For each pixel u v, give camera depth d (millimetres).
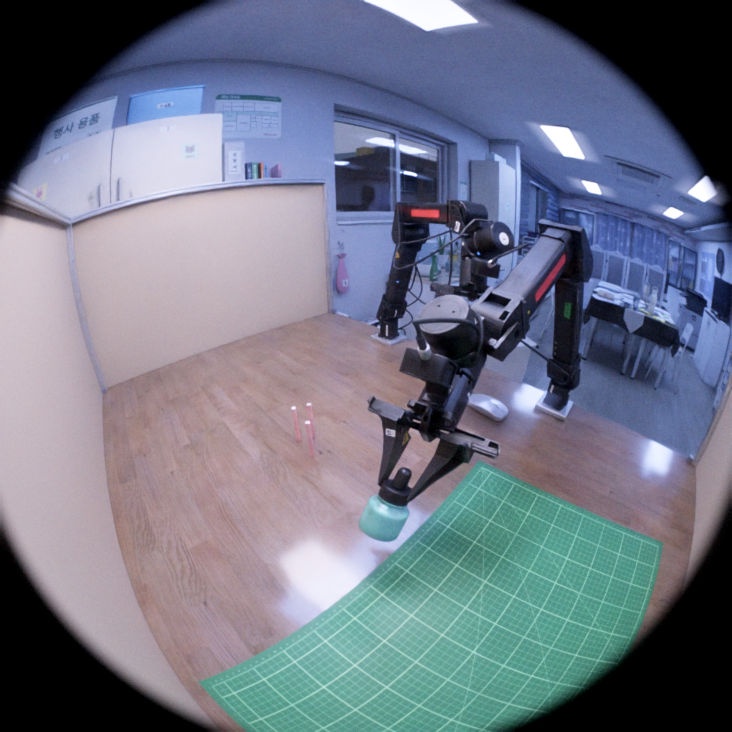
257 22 619
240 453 579
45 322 334
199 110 807
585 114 1258
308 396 764
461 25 649
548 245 401
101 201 636
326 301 1322
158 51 550
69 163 478
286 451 589
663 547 259
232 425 658
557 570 315
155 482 485
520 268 404
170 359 937
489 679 189
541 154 2953
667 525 295
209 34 598
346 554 391
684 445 1442
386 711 168
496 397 738
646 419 1853
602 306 2515
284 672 218
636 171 1906
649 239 4338
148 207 708
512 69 1018
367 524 317
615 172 2383
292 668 225
